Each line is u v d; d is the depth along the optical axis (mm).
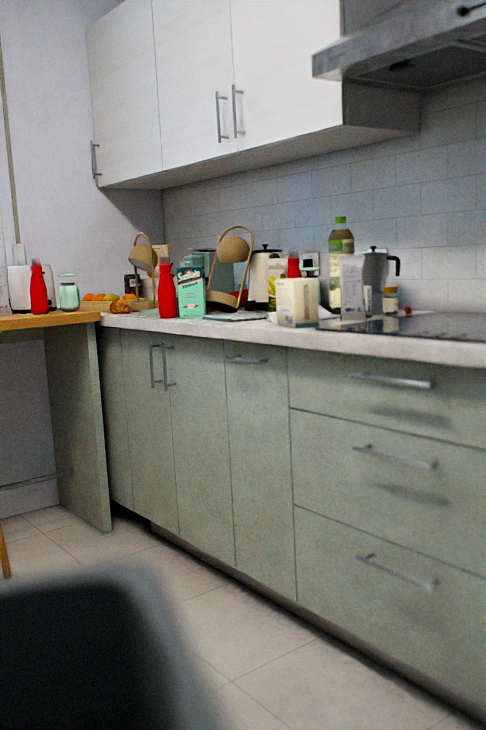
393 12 1695
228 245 2449
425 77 1896
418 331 1606
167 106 2638
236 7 2233
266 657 1906
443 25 1495
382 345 1547
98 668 506
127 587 483
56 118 3059
